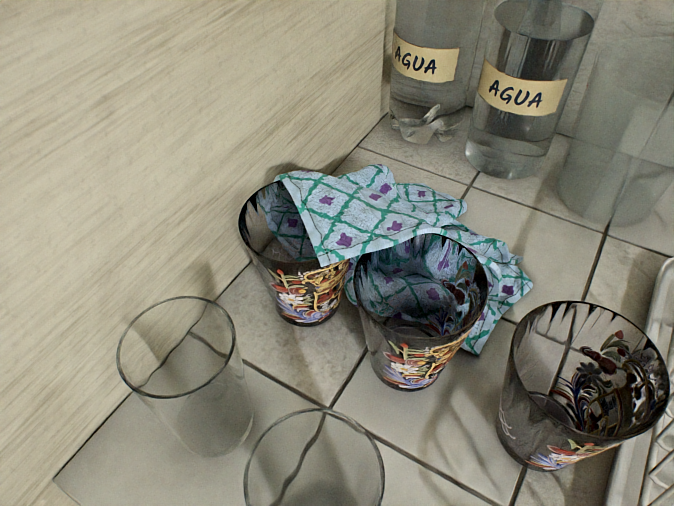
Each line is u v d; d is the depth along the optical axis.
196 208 0.387
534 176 0.560
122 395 0.397
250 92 0.389
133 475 0.358
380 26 0.540
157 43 0.294
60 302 0.306
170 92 0.318
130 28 0.274
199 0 0.309
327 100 0.502
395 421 0.381
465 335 0.325
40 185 0.264
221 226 0.426
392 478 0.354
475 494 0.349
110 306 0.346
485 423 0.379
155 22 0.287
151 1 0.279
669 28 0.475
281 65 0.410
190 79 0.328
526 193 0.543
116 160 0.302
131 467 0.362
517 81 0.465
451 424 0.379
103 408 0.382
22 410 0.312
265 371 0.411
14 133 0.241
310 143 0.506
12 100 0.234
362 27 0.505
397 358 0.339
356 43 0.508
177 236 0.380
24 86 0.236
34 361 0.306
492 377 0.403
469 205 0.532
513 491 0.348
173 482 0.354
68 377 0.337
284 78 0.421
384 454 0.365
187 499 0.347
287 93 0.434
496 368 0.408
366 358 0.416
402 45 0.518
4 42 0.221
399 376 0.369
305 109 0.471
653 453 0.328
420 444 0.369
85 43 0.255
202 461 0.364
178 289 0.407
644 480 0.318
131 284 0.356
